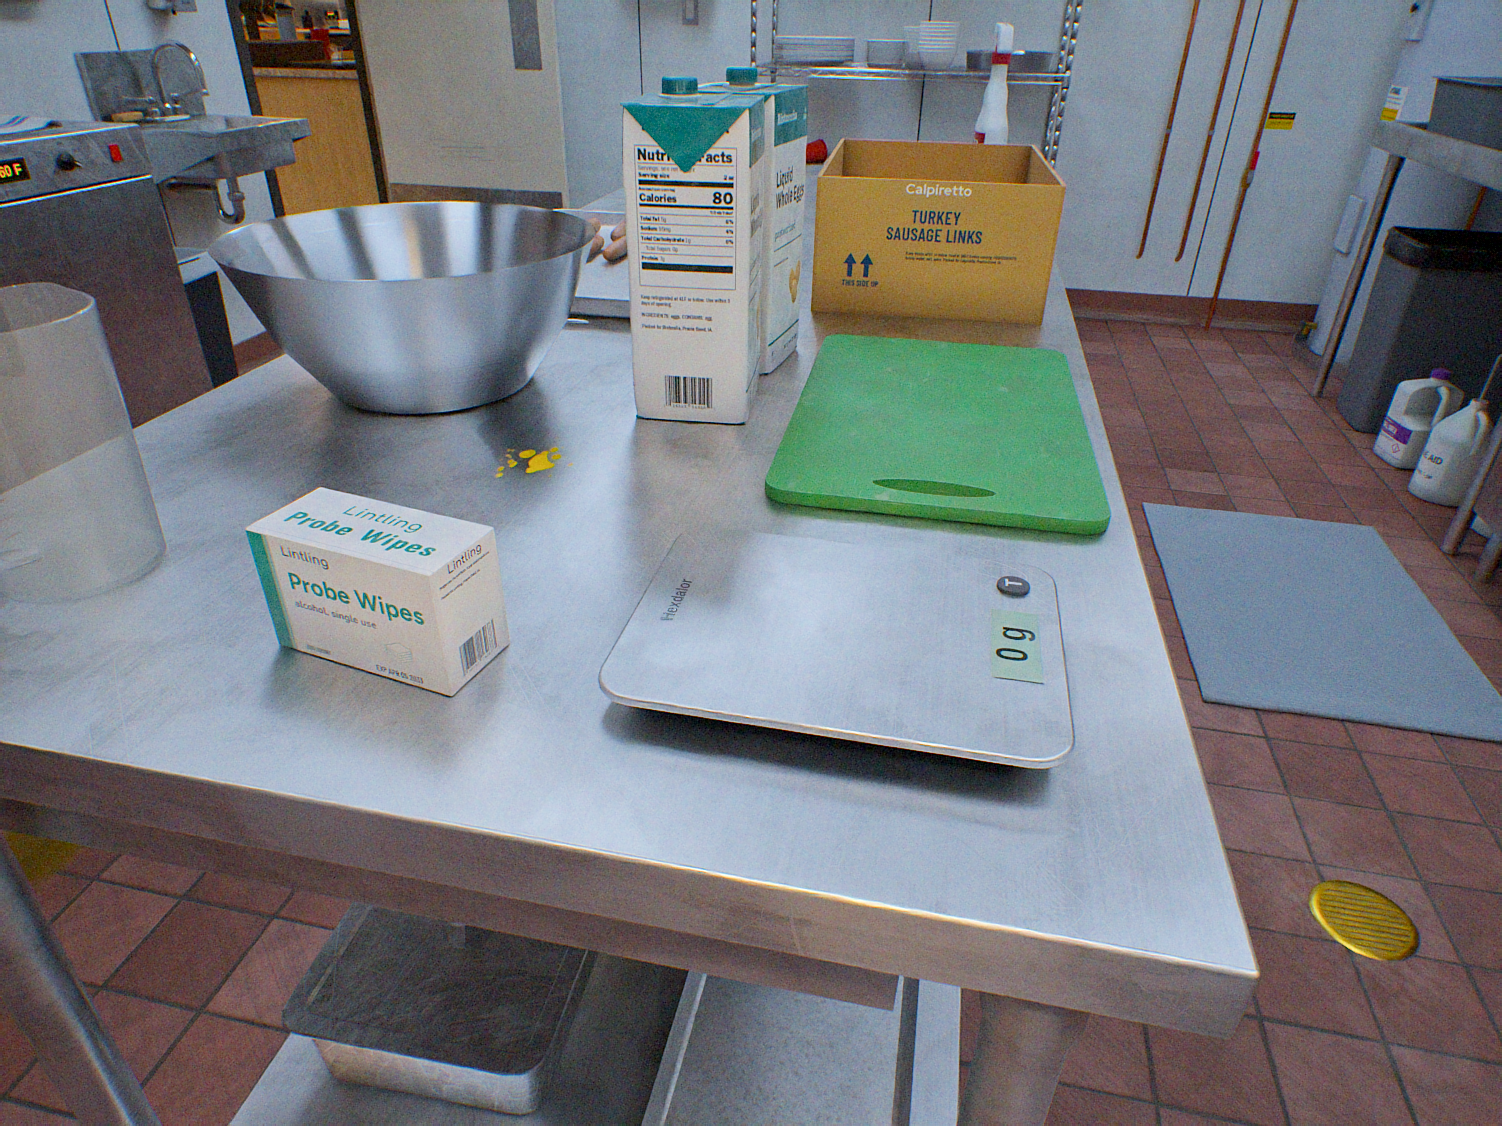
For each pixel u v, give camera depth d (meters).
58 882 1.468
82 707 0.447
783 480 0.646
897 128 4.014
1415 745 1.788
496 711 0.448
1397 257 2.929
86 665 0.475
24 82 2.487
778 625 0.482
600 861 0.377
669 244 0.692
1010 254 0.980
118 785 0.422
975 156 1.233
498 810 0.394
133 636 0.497
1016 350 0.899
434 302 0.669
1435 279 2.839
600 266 1.198
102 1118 0.698
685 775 0.413
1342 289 3.562
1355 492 2.731
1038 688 0.441
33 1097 1.182
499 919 0.542
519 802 0.398
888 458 0.680
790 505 0.638
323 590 0.455
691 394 0.750
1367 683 1.941
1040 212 0.955
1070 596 0.544
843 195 0.978
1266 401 3.358
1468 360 2.936
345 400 0.770
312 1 9.687
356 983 0.925
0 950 0.599
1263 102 3.689
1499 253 2.761
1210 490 2.729
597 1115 0.916
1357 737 1.806
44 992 0.629
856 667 0.453
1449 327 2.899
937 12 3.772
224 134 2.674
